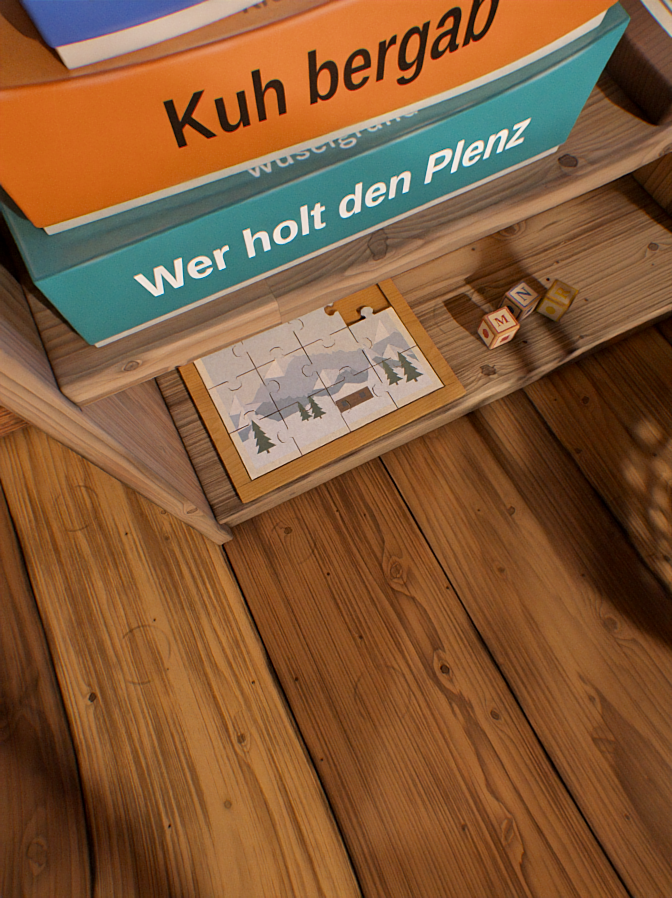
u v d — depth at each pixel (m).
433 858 0.552
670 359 0.751
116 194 0.207
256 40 0.181
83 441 0.291
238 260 0.248
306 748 0.589
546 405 0.727
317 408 0.610
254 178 0.224
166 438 0.505
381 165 0.240
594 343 0.657
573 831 0.562
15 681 0.610
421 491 0.685
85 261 0.209
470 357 0.640
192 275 0.242
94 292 0.223
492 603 0.636
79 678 0.610
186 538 0.665
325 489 0.686
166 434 0.517
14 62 0.171
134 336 0.260
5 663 0.617
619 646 0.620
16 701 0.604
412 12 0.197
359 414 0.607
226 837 0.558
